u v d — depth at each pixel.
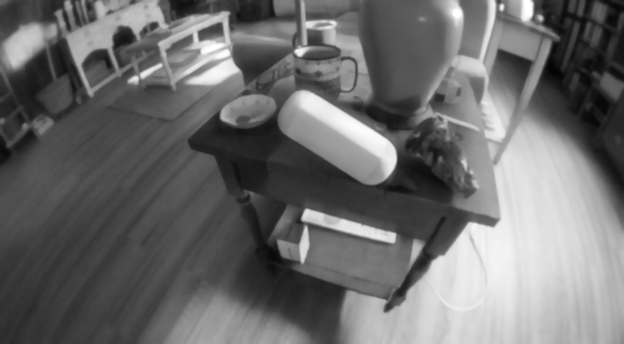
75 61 1.943
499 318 0.651
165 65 1.790
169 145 1.446
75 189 1.186
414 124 0.400
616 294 0.515
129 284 0.796
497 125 1.220
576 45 1.691
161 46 1.673
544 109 1.715
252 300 0.792
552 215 0.928
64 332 0.573
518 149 1.309
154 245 0.940
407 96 0.368
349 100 0.481
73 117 1.977
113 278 0.805
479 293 0.739
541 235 0.862
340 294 0.803
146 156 1.381
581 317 0.530
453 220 0.340
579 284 0.637
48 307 0.628
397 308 0.749
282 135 0.407
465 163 0.284
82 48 1.972
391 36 0.297
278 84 0.544
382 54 0.326
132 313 0.710
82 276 0.785
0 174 1.356
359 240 0.779
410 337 0.669
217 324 0.721
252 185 0.495
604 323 0.456
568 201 0.972
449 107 0.463
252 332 0.708
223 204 1.105
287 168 0.360
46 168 1.364
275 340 0.690
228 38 2.449
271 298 0.799
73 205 1.090
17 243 0.835
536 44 0.735
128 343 0.620
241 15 4.010
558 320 0.566
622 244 0.679
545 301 0.642
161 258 0.897
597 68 1.518
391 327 0.703
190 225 1.021
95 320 0.654
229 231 1.002
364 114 0.444
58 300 0.670
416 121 0.400
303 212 0.867
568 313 0.568
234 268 0.882
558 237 0.833
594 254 0.709
